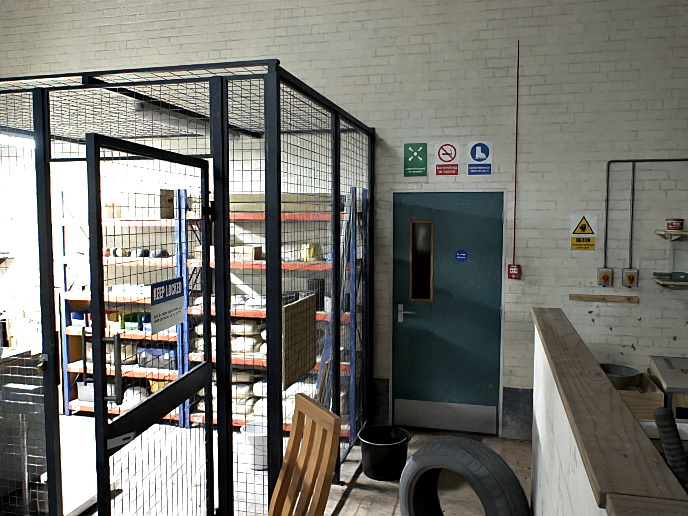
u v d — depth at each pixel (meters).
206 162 2.792
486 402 4.827
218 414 2.925
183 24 5.245
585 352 1.926
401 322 4.954
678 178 4.352
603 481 0.989
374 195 4.929
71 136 5.616
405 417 5.004
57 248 5.747
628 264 4.480
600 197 4.495
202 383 2.776
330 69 4.944
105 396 1.942
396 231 4.909
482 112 4.665
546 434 2.141
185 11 5.231
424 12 4.719
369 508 3.648
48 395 3.172
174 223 4.898
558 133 4.536
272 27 5.043
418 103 4.784
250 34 5.096
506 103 4.615
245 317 5.302
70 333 5.233
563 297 4.615
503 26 4.579
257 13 5.067
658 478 1.000
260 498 3.774
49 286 3.130
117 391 1.928
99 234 1.904
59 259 5.396
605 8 4.390
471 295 4.794
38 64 5.650
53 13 5.568
